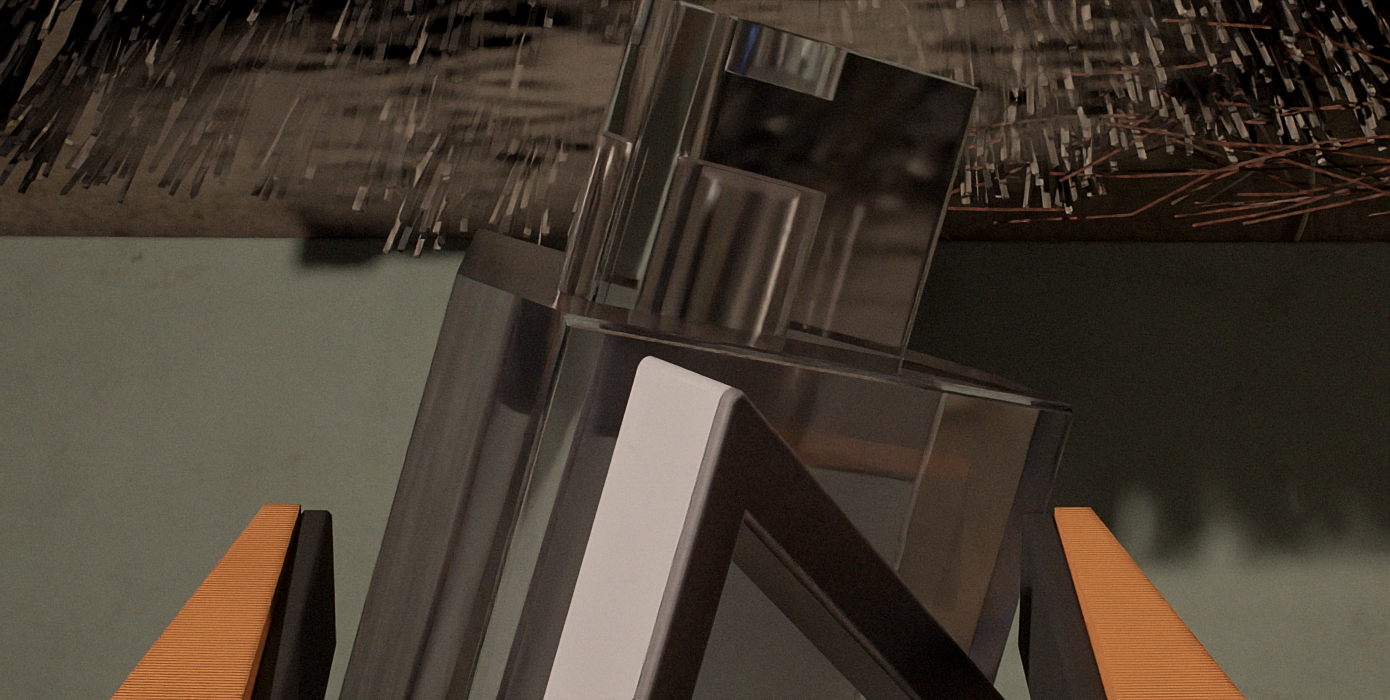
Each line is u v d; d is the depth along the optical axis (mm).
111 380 512
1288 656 471
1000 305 513
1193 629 475
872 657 198
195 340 516
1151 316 511
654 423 186
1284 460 493
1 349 516
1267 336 507
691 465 183
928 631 200
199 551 491
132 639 481
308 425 505
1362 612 475
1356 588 478
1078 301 513
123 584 488
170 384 511
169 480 499
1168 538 485
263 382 510
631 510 186
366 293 520
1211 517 487
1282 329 508
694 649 185
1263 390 501
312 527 208
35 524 495
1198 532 485
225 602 194
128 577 488
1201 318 510
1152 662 188
